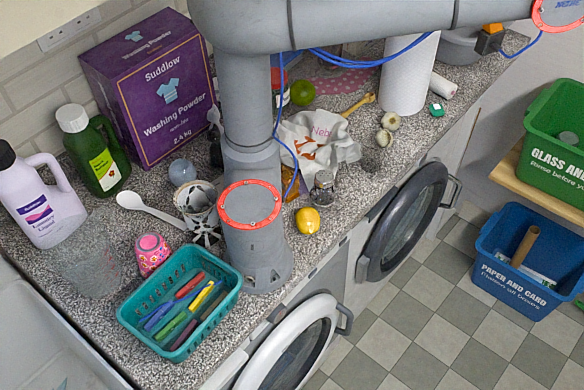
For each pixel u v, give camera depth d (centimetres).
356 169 128.4
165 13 120.6
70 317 109.6
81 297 109.0
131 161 131.6
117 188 124.9
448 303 205.0
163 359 100.7
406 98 134.4
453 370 189.3
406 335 197.5
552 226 195.2
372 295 201.1
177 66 118.4
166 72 116.9
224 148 100.8
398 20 63.0
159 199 124.1
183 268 112.6
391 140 131.1
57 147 122.5
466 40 139.2
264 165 101.1
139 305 103.1
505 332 197.5
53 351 136.6
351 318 146.8
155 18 119.5
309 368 159.7
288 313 134.7
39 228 110.5
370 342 196.1
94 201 124.2
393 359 192.1
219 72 86.2
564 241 195.6
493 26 89.4
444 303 205.0
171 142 130.4
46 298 131.7
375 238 153.9
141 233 118.3
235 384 125.6
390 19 62.8
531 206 201.0
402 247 185.6
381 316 202.2
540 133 142.5
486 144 196.2
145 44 113.7
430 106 139.2
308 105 142.6
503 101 179.4
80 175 120.3
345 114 138.0
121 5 115.9
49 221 111.2
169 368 99.6
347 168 128.7
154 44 113.7
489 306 203.9
